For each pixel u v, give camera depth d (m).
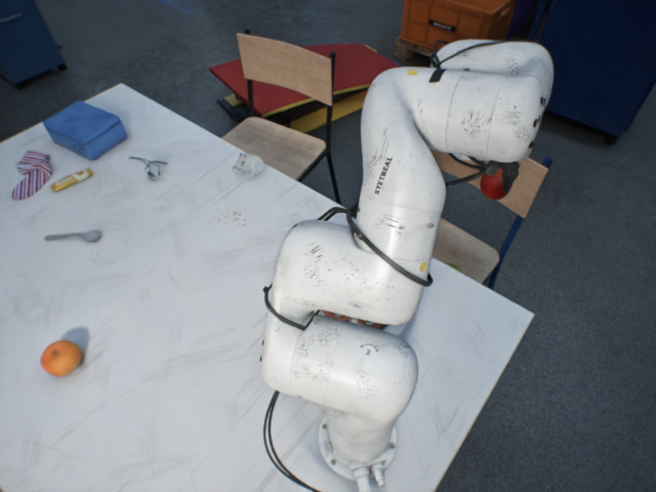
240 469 0.653
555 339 1.593
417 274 0.417
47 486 0.637
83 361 0.768
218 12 3.519
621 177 2.174
